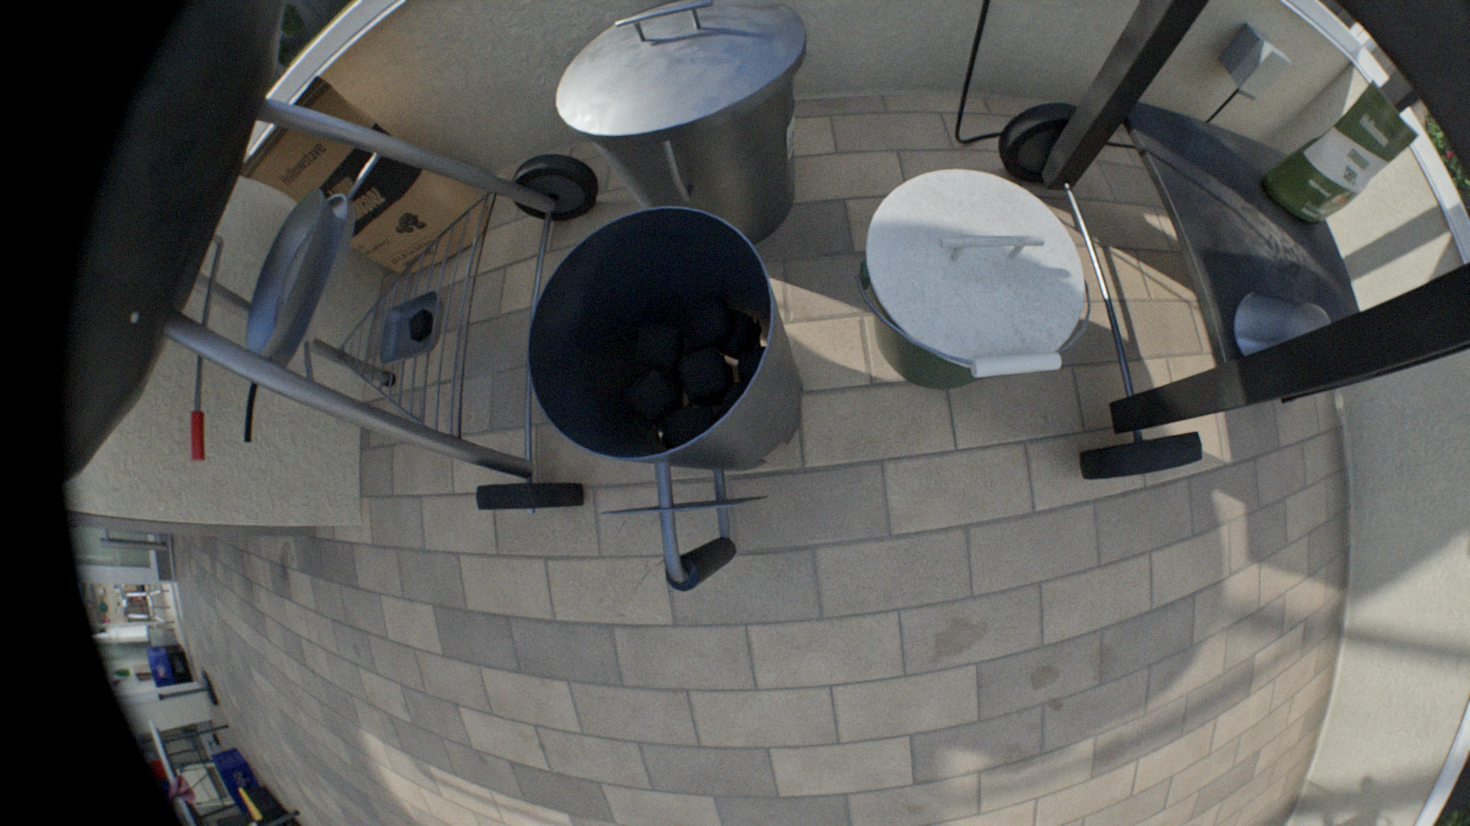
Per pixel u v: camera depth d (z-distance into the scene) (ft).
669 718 1.629
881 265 1.258
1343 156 0.781
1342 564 1.674
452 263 2.023
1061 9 1.440
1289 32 0.947
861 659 1.691
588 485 1.810
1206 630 1.665
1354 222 1.428
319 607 1.600
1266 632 1.635
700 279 1.363
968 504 1.802
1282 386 0.768
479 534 1.759
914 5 1.528
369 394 1.884
